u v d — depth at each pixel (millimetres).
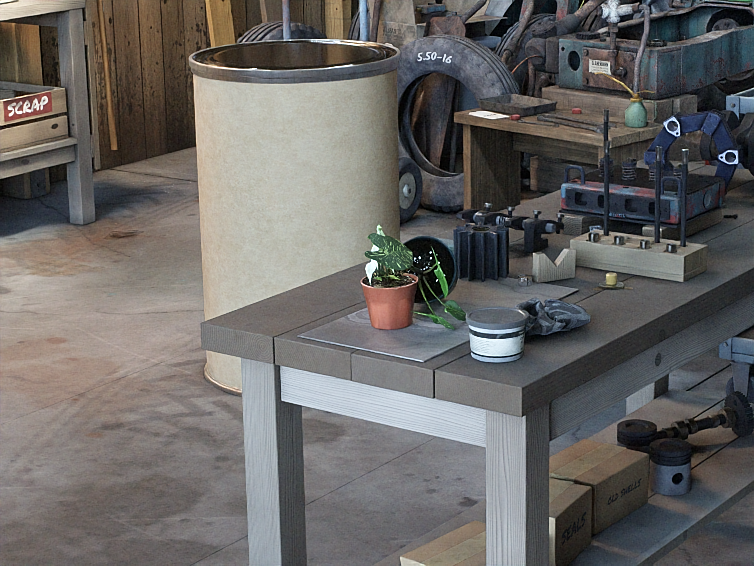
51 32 7616
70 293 6066
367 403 2844
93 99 6945
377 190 4926
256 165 4819
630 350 2829
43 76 7616
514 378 2613
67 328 5679
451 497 4287
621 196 3350
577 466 3387
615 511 3369
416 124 7342
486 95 6803
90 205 7012
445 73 6920
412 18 7418
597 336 2798
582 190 3397
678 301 2972
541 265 3079
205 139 4923
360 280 3137
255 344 2854
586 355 2715
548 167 6767
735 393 3783
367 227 4921
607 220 3217
